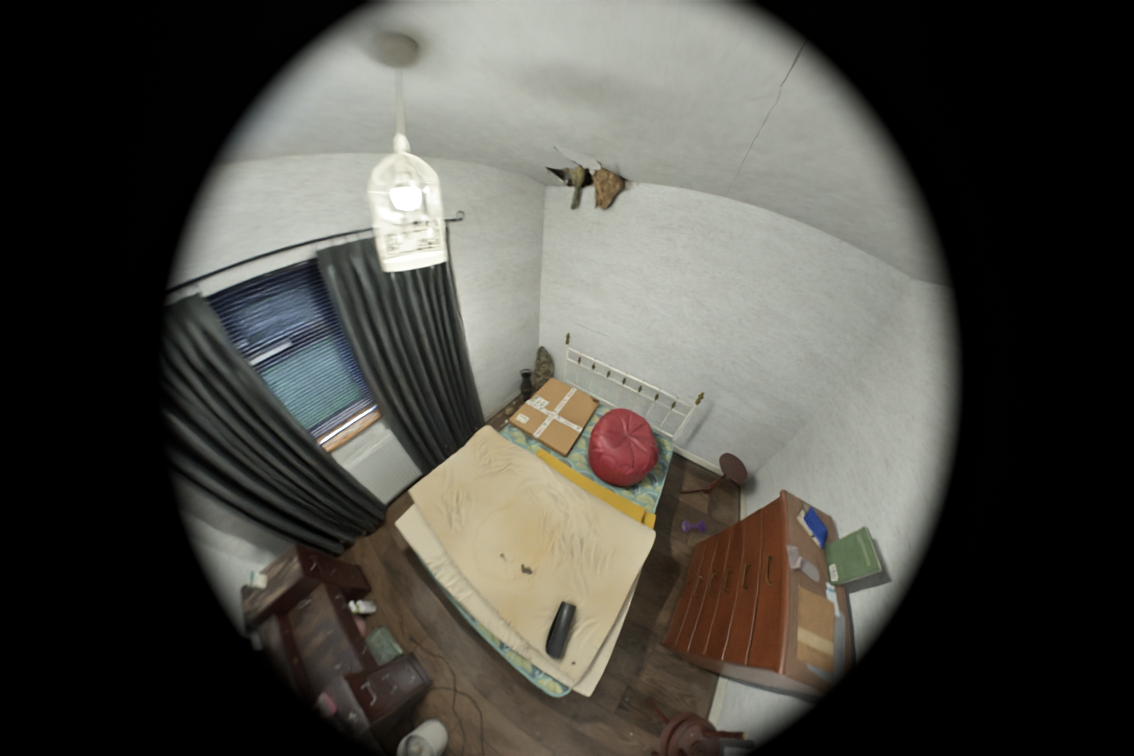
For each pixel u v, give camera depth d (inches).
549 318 96.56
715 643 22.15
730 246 44.90
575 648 23.49
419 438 57.91
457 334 57.67
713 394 67.16
